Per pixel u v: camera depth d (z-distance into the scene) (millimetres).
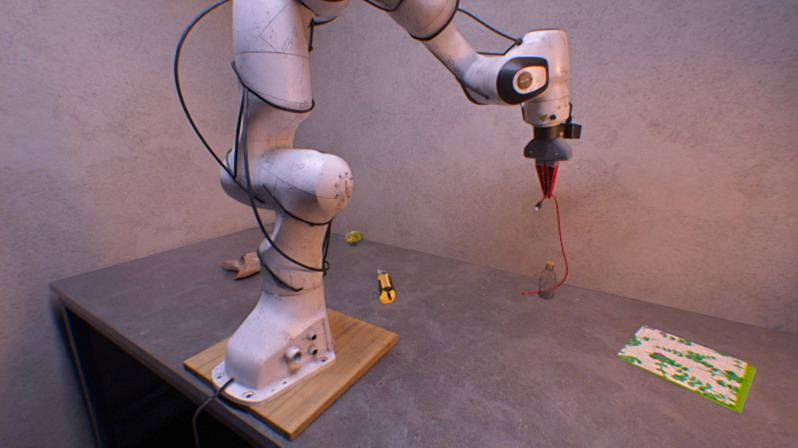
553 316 842
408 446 497
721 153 833
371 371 647
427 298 923
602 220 998
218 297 917
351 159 1445
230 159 584
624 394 599
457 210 1236
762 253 833
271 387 570
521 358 688
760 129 790
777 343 748
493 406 569
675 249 922
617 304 904
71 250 1062
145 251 1231
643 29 860
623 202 961
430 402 576
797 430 533
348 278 1039
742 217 838
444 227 1279
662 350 715
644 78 880
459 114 1156
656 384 623
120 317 819
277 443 500
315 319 626
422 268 1118
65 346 1084
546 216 1078
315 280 625
